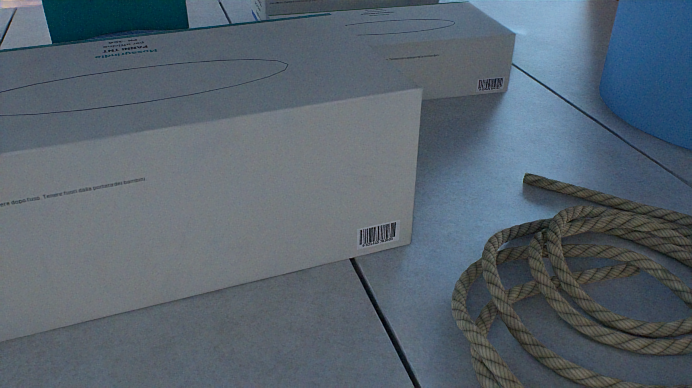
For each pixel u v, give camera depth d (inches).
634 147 22.88
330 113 14.62
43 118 13.73
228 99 14.61
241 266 15.94
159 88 15.14
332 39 18.21
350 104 14.70
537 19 35.67
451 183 20.55
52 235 13.62
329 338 14.68
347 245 16.90
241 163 14.43
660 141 23.11
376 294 15.97
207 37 18.31
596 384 13.21
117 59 16.79
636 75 23.47
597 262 17.10
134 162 13.46
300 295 15.93
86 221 13.75
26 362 14.00
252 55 17.08
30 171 12.73
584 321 14.61
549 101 26.09
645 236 17.54
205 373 13.77
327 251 16.75
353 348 14.41
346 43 17.92
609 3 38.53
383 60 16.79
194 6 37.58
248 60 16.75
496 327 15.00
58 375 13.70
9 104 14.34
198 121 13.62
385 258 17.22
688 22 21.01
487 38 25.33
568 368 13.51
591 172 21.19
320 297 15.87
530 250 16.34
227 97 14.71
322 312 15.41
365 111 14.95
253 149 14.36
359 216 16.53
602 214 18.34
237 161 14.37
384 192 16.43
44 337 14.65
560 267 15.78
